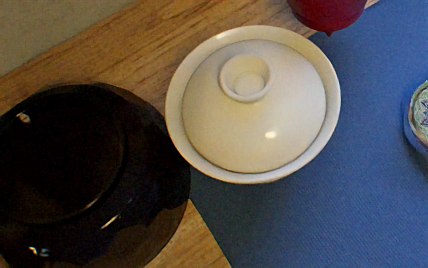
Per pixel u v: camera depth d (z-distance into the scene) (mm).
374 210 397
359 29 460
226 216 395
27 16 443
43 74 442
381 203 400
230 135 340
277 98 346
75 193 347
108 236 344
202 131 344
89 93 378
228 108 343
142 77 441
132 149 360
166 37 457
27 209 343
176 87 366
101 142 361
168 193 370
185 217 395
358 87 439
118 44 454
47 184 350
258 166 343
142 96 435
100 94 378
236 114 341
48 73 442
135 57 449
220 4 471
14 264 345
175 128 354
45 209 343
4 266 355
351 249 386
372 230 391
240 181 337
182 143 349
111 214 345
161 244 379
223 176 339
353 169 410
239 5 471
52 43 476
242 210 397
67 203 345
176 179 379
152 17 465
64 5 457
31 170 353
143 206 355
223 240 387
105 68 445
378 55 451
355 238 389
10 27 441
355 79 441
